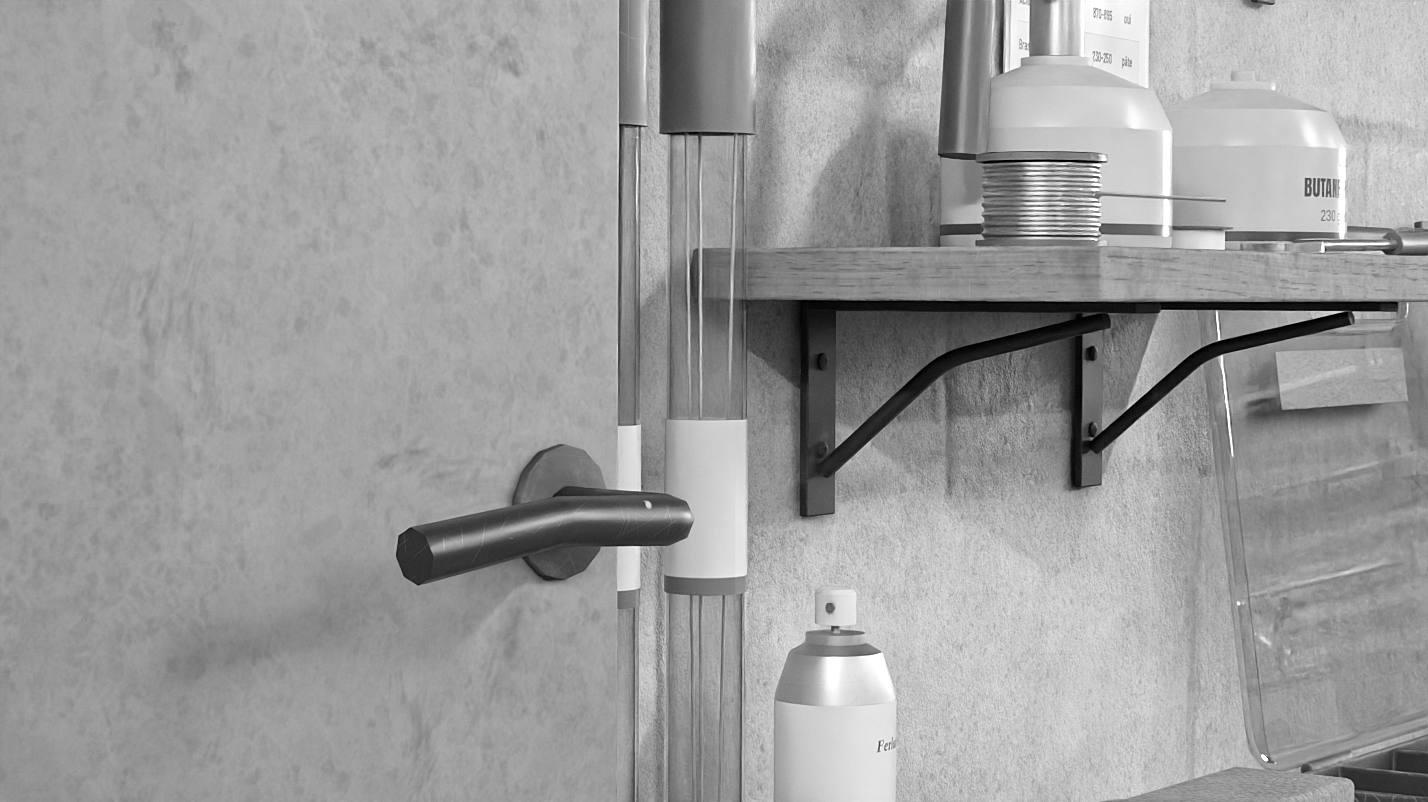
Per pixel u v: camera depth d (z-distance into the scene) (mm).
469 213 941
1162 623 1671
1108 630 1617
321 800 897
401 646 922
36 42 809
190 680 856
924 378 1332
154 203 842
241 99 866
